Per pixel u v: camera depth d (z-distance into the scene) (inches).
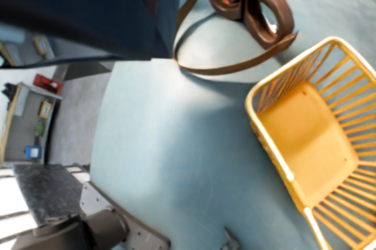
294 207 4.76
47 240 2.30
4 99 48.09
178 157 6.99
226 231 5.15
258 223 5.09
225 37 7.92
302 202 2.58
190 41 8.57
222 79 7.31
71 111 72.88
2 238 6.94
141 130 7.96
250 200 5.52
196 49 8.27
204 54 8.01
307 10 6.69
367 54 4.74
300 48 6.37
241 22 7.90
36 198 16.52
